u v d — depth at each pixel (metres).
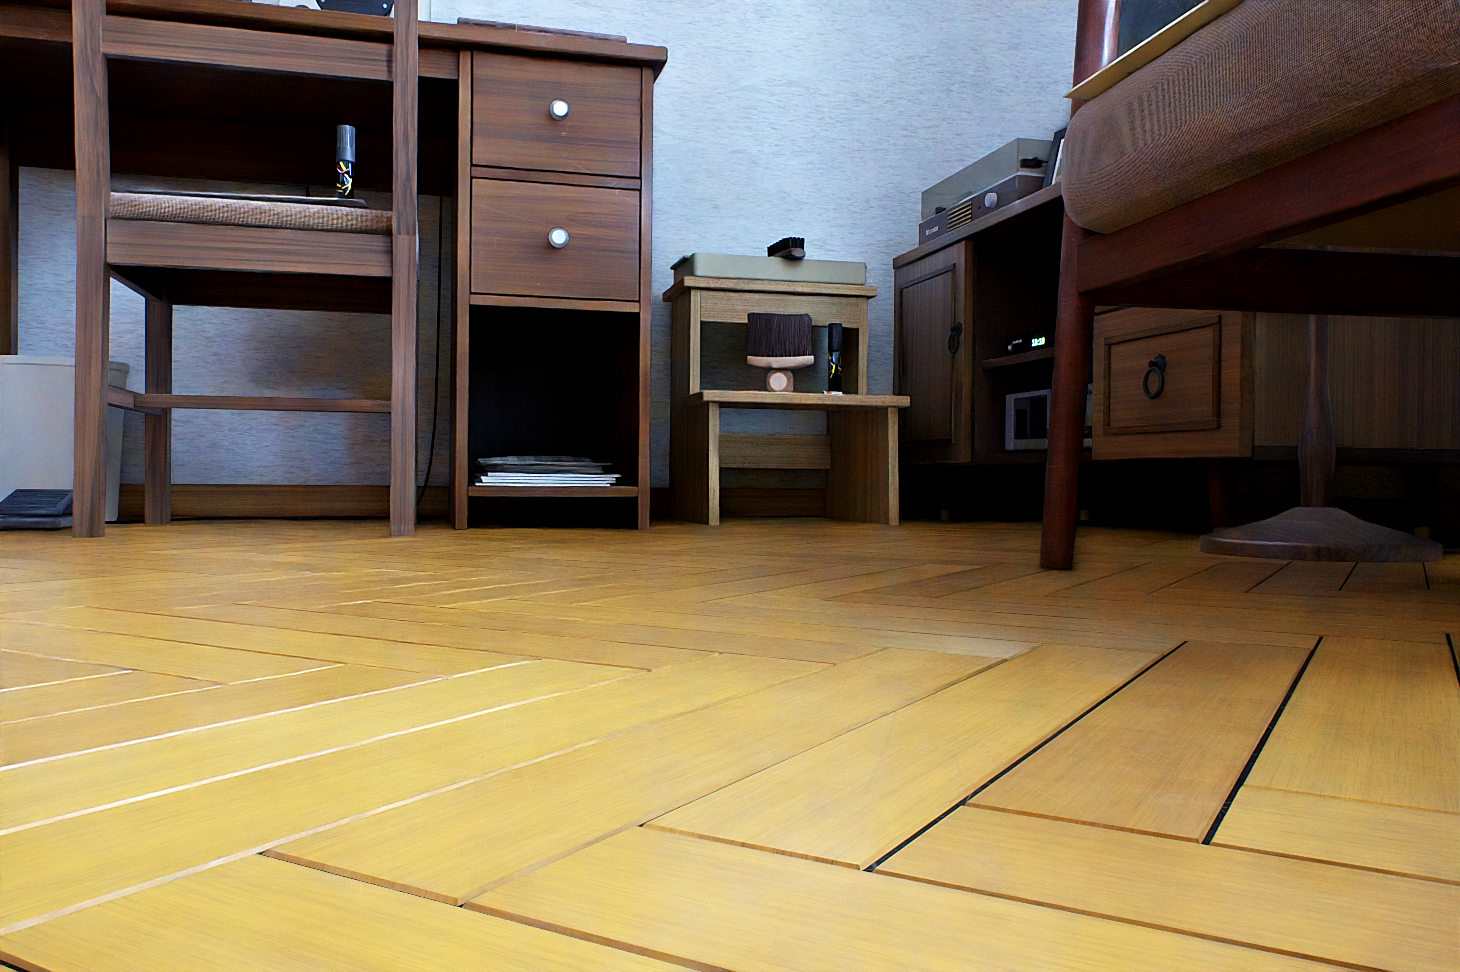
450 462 2.082
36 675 0.472
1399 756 0.356
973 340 2.126
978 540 1.573
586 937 0.212
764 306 2.158
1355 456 1.439
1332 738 0.380
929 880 0.242
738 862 0.251
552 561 1.116
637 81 1.777
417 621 0.655
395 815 0.283
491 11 2.255
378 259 1.536
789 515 2.395
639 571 1.010
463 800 0.297
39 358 1.796
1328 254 1.121
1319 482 1.326
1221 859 0.258
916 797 0.304
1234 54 0.773
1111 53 1.072
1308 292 1.117
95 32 1.423
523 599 0.775
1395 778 0.330
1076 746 0.364
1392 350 1.452
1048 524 1.075
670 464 2.287
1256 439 1.403
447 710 0.410
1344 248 1.433
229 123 2.081
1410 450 1.460
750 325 2.070
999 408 2.129
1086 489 2.410
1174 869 0.251
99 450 1.439
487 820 0.280
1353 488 1.843
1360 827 0.283
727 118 2.376
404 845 0.261
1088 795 0.308
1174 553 1.334
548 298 1.746
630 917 0.220
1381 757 0.355
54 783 0.311
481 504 2.237
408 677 0.475
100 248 1.443
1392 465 1.770
